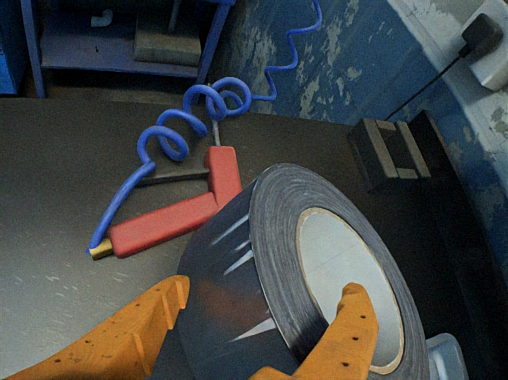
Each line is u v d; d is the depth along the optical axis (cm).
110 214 23.5
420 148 44.7
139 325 8.3
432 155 42.7
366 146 39.1
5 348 18.9
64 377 5.9
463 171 40.1
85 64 115.9
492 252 34.6
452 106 41.3
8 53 99.5
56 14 123.3
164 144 30.8
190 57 130.2
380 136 39.1
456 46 35.4
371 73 56.7
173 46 125.4
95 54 120.0
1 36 90.6
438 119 43.7
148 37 123.0
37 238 23.5
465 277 37.4
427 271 37.2
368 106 57.9
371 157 38.3
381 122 40.7
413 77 47.6
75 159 27.9
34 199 24.8
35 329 20.4
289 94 85.7
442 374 30.5
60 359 6.6
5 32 93.2
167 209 26.6
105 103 31.9
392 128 41.1
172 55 127.2
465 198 37.8
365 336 7.7
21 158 25.9
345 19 62.6
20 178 25.0
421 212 41.8
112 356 7.0
